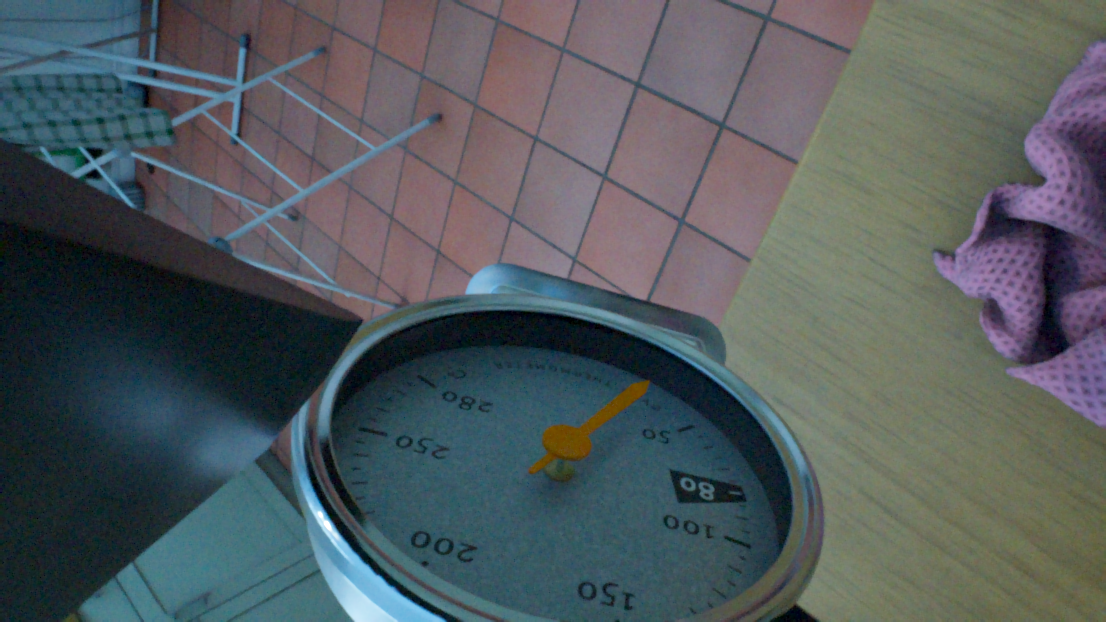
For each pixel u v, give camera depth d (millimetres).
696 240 1280
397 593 64
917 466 254
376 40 1697
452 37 1536
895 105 231
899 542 264
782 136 1136
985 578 246
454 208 1655
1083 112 182
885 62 229
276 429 68
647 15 1234
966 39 212
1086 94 185
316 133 1940
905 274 242
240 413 54
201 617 1886
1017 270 198
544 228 1498
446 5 1525
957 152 222
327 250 2030
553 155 1438
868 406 261
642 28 1246
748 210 1204
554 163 1441
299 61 1778
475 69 1516
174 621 1845
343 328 66
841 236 253
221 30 2152
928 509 254
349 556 67
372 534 70
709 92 1197
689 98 1223
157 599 1888
